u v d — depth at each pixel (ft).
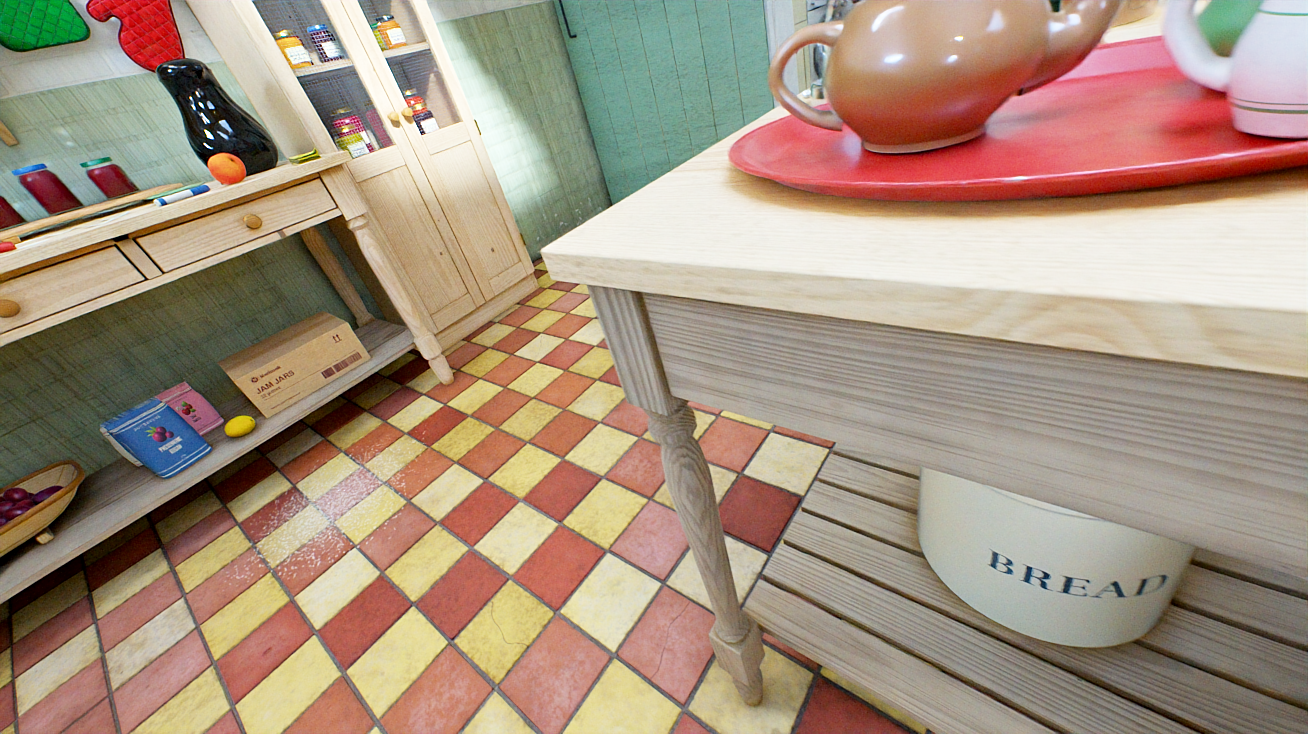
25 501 4.279
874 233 0.912
